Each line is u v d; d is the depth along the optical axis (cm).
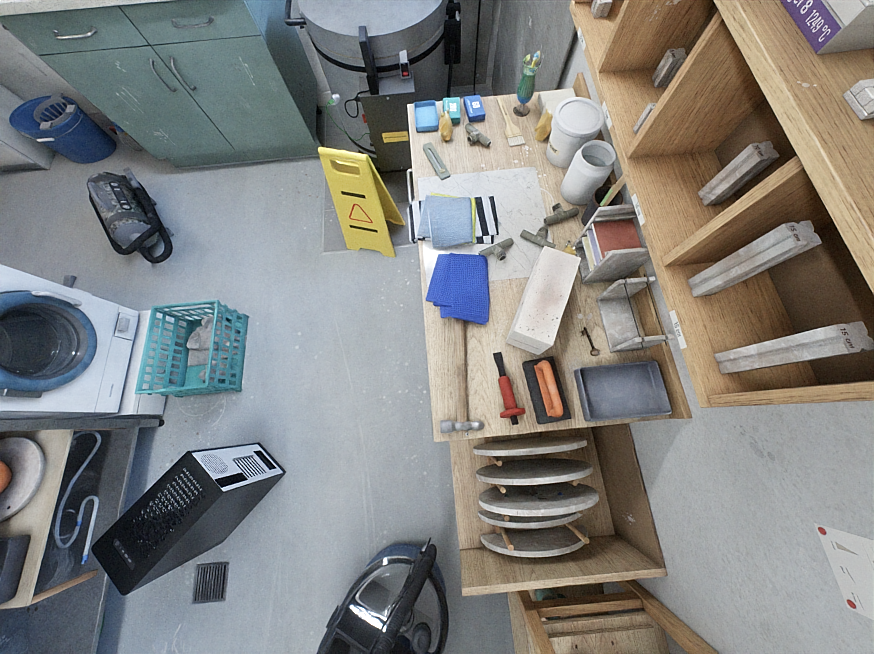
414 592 82.6
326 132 214.0
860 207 24.2
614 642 83.1
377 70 127.7
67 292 127.1
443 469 149.5
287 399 161.2
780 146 45.7
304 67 186.2
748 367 40.5
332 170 137.0
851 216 24.5
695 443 68.0
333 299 177.1
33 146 203.0
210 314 169.5
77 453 141.7
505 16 166.2
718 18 37.0
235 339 167.4
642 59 61.0
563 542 91.8
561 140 86.3
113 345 142.8
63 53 137.7
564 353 77.9
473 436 72.7
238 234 191.6
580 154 79.5
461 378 74.5
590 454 113.1
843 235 25.1
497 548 93.2
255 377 165.0
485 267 82.6
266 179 203.4
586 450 113.5
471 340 79.5
